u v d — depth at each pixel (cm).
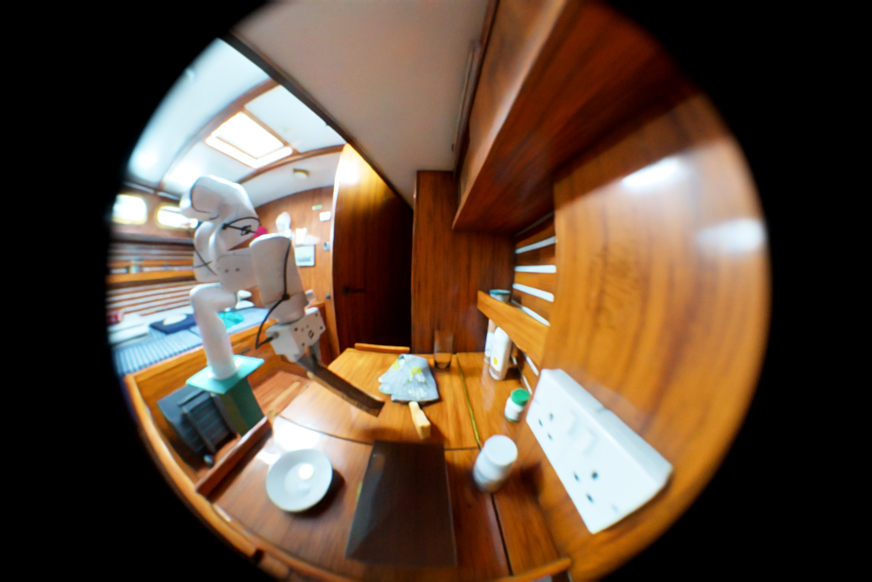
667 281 5.1
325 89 15.4
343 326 65.5
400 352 56.5
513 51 5.4
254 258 15.7
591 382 10.7
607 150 7.8
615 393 7.9
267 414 65.5
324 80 13.4
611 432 5.9
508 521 8.6
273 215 125.3
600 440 6.2
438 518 8.0
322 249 133.1
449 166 49.2
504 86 8.7
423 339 59.2
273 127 42.7
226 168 51.3
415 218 53.7
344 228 61.9
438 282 56.7
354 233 67.7
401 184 62.7
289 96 29.9
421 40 9.6
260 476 8.1
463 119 25.4
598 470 5.0
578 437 8.2
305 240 131.1
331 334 143.7
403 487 11.4
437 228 54.4
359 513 7.4
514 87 6.7
